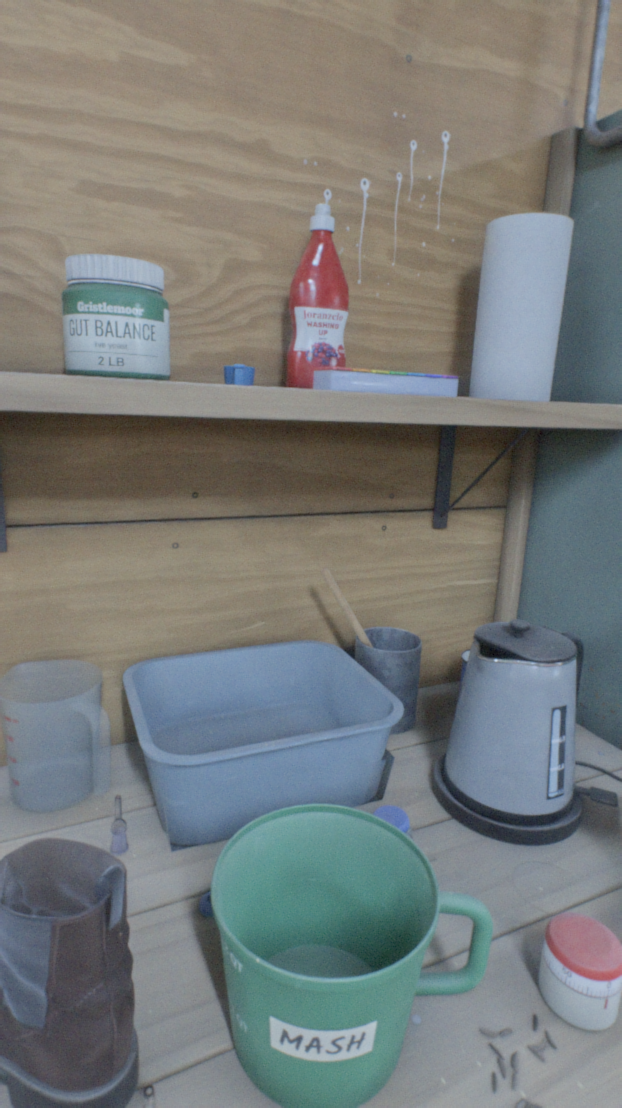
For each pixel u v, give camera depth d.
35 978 0.394
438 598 1.069
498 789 0.716
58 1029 0.401
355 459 0.938
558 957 0.507
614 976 0.493
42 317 0.722
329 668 0.929
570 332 0.962
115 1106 0.422
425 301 0.927
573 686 0.716
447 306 0.945
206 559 0.874
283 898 0.550
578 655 0.816
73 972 0.390
